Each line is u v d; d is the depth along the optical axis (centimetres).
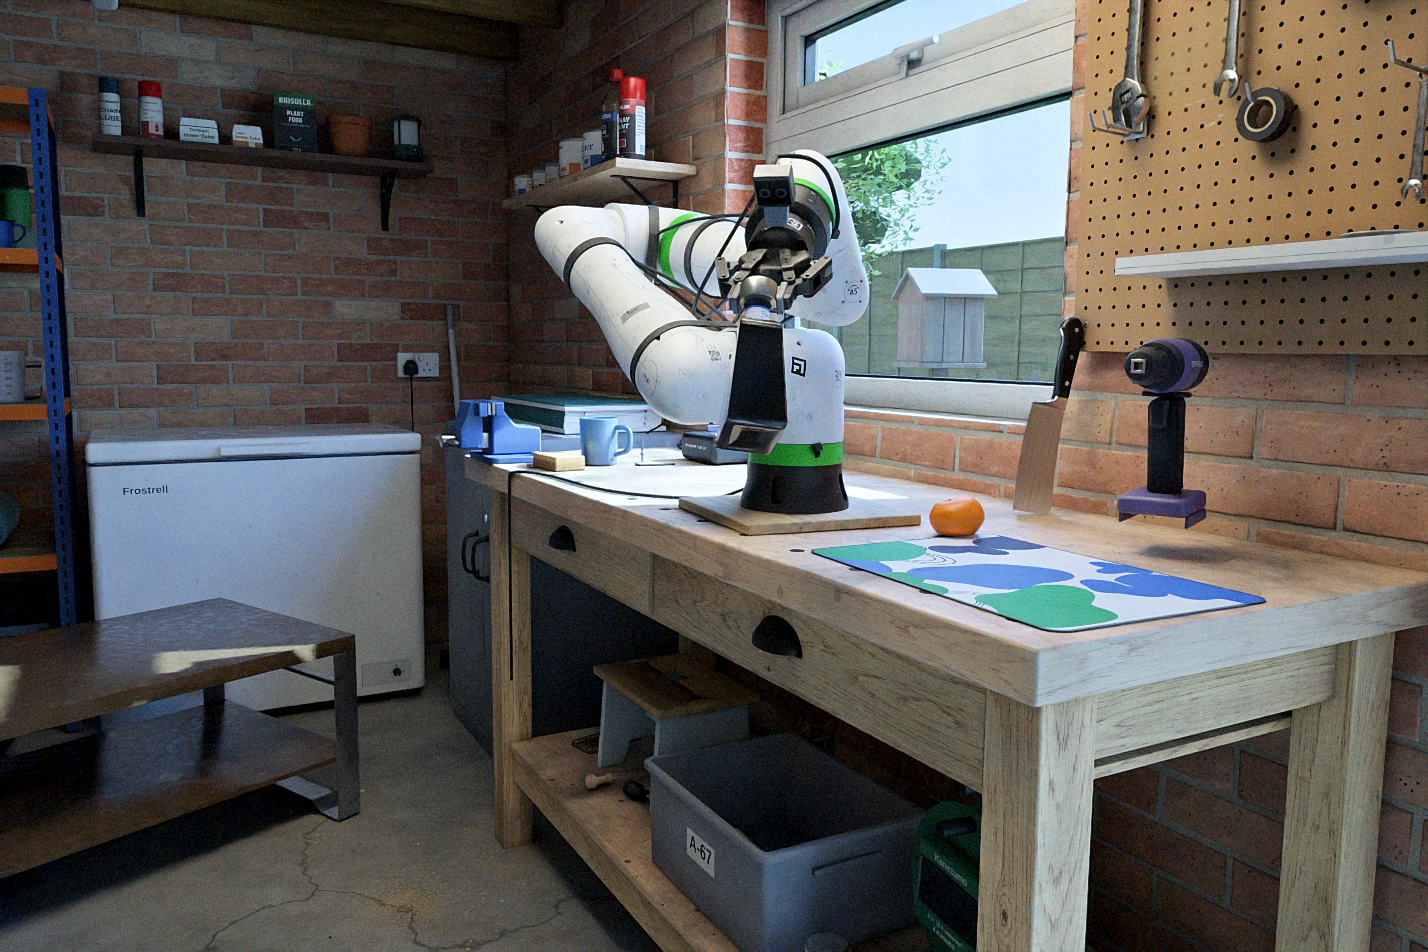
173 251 343.8
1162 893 151.0
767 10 252.4
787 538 134.6
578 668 260.4
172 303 345.3
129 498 290.5
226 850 234.9
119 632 248.1
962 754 102.4
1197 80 137.4
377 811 255.2
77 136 328.2
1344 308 122.1
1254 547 131.4
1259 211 130.7
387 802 260.3
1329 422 126.8
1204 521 142.2
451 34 364.3
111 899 213.8
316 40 358.0
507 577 230.3
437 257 384.8
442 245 385.1
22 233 302.5
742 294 111.2
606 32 309.1
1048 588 106.8
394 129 357.8
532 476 196.2
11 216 311.0
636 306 143.2
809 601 114.7
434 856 233.0
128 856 231.8
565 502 179.2
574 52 331.2
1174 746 112.0
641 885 173.3
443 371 390.0
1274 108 125.3
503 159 392.9
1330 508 127.1
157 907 210.9
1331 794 117.5
